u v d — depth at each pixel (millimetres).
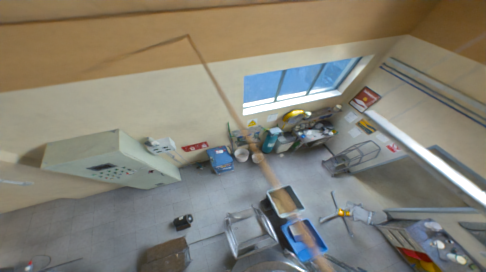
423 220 2779
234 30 1411
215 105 2324
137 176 2883
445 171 1156
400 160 4435
